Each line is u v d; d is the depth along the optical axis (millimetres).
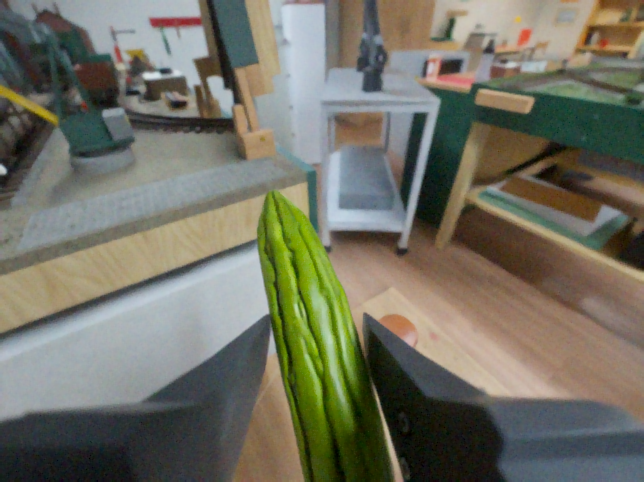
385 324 213
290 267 118
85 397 418
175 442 53
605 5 4155
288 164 443
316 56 1980
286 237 128
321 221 1806
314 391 95
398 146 2609
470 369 223
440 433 60
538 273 1390
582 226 1041
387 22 2874
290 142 2682
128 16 2207
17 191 384
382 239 1641
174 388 69
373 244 1605
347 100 1029
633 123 713
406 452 79
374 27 1000
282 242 125
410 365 79
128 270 349
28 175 430
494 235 1648
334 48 3280
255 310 529
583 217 1079
